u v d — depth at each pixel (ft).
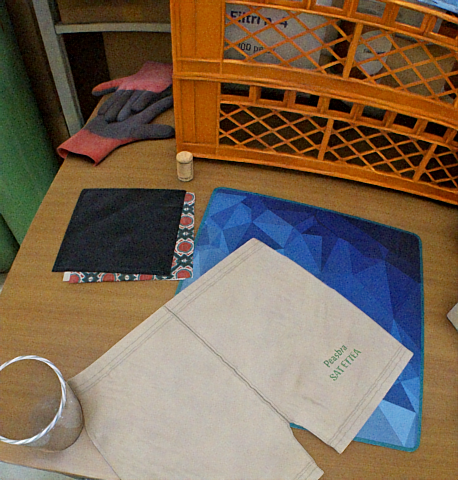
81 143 1.816
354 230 1.746
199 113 1.594
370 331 1.543
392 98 1.380
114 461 1.307
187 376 1.427
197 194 1.775
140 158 1.859
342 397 1.434
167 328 1.492
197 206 1.745
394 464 1.366
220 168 1.854
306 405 1.415
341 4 1.254
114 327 1.495
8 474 3.542
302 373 1.458
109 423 1.352
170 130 1.894
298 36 1.192
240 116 1.953
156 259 1.607
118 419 1.360
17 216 3.317
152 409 1.380
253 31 1.247
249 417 1.387
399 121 2.073
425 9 0.985
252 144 1.861
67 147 1.785
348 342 1.518
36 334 1.466
